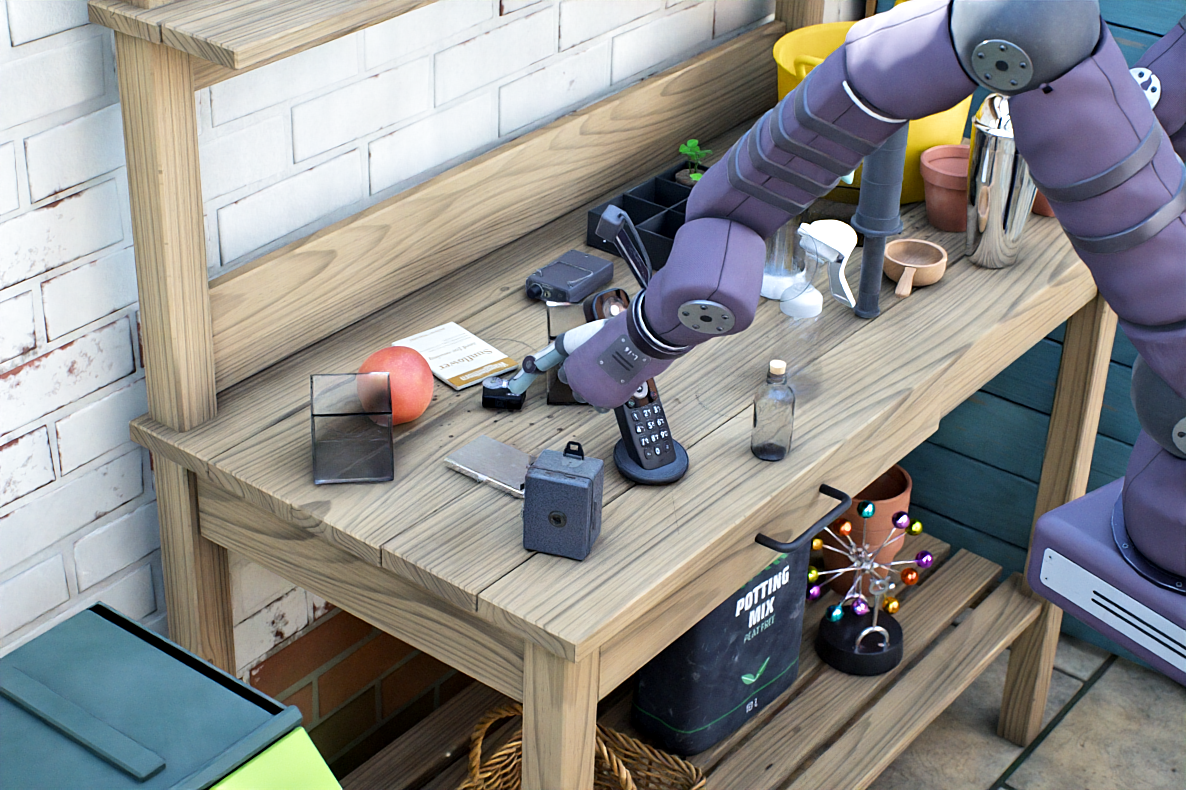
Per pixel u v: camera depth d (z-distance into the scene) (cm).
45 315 192.4
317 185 217.1
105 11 178.0
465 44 229.5
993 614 282.4
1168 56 182.7
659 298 163.2
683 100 258.9
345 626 249.0
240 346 206.4
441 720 258.5
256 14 176.7
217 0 180.0
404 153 227.3
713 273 158.0
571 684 178.8
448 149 233.6
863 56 141.8
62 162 187.4
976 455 315.8
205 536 206.2
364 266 218.1
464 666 188.0
